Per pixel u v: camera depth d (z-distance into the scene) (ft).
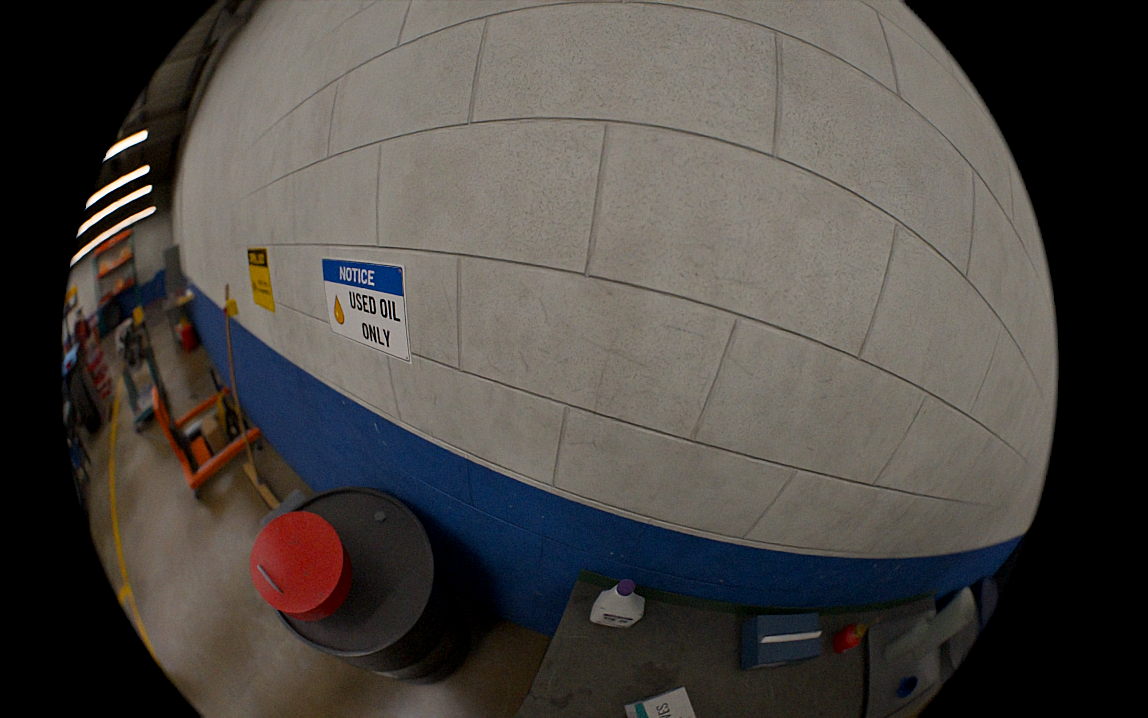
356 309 1.910
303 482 5.292
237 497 4.120
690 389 1.340
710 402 1.329
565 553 2.276
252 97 1.409
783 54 0.546
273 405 3.998
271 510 4.330
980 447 0.566
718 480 1.487
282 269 2.175
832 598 1.576
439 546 3.224
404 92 1.122
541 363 1.559
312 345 2.411
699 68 0.736
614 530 1.937
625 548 1.995
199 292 5.487
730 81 0.719
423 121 1.182
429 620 2.002
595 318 1.361
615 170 1.058
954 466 0.748
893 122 0.427
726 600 1.961
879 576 1.290
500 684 2.913
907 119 0.361
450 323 1.656
